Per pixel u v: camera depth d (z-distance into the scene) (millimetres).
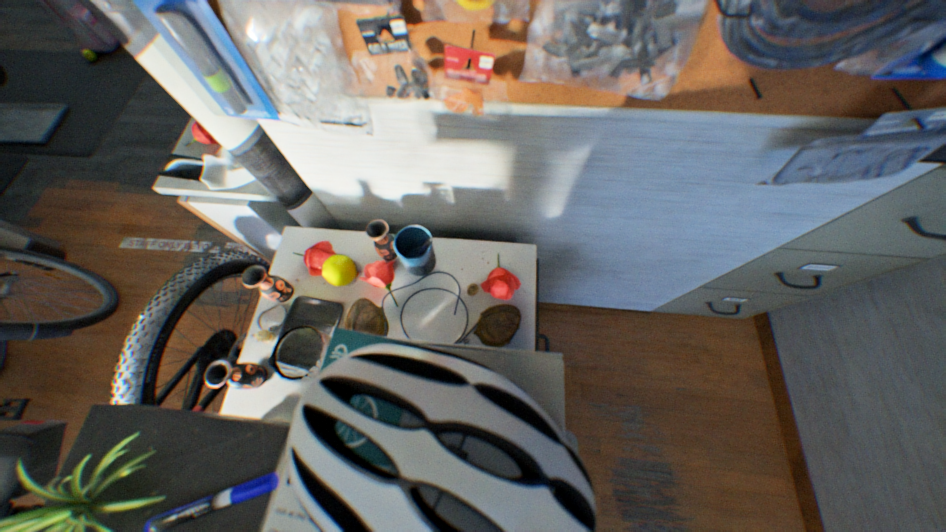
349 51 436
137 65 2226
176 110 2057
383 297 684
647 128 520
